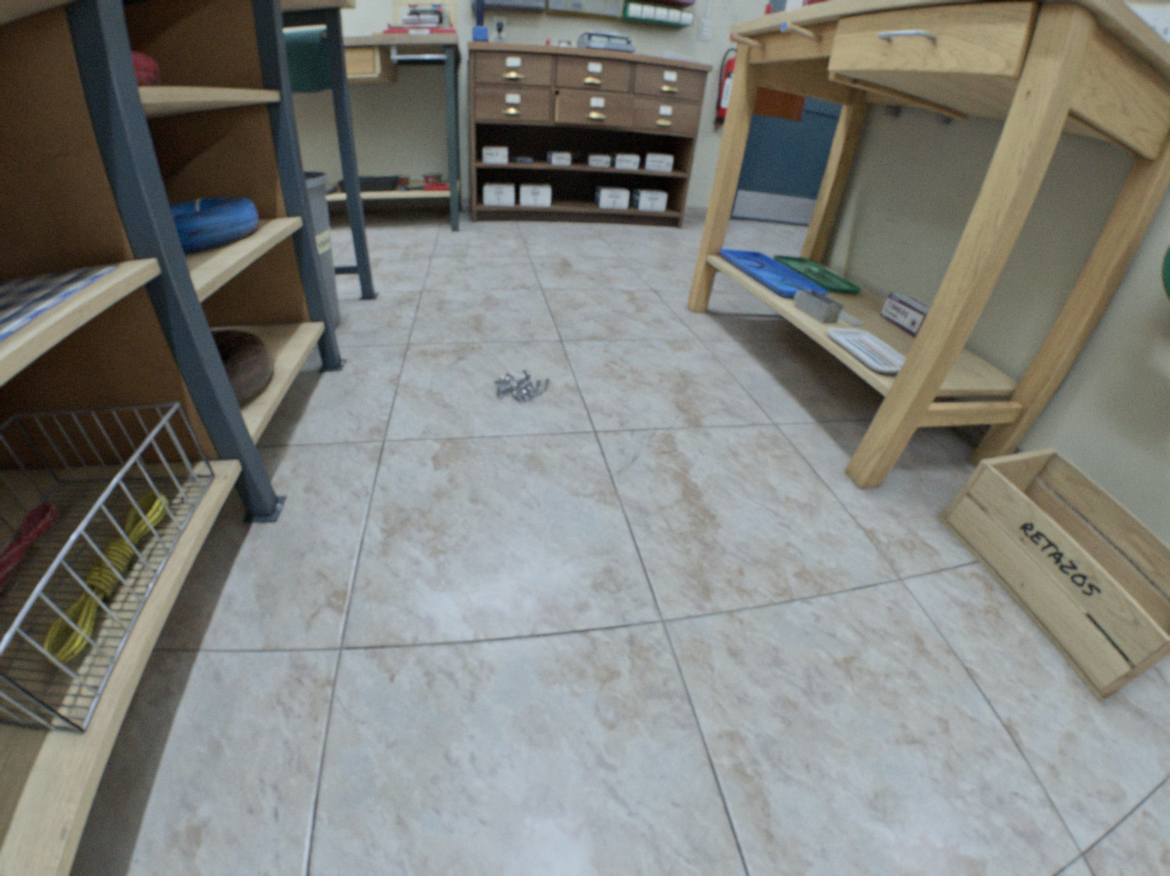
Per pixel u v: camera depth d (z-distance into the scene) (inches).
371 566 25.25
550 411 38.63
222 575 23.86
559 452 34.29
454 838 15.21
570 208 97.66
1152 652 15.32
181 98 17.47
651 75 82.07
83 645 14.16
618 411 39.11
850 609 23.90
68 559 17.82
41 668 13.63
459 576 25.10
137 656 14.87
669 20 83.92
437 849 14.85
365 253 54.26
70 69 12.02
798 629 22.95
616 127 88.01
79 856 12.17
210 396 21.73
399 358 45.09
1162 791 13.15
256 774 16.19
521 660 21.37
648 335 52.21
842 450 36.14
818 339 36.22
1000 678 19.85
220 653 20.23
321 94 89.09
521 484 31.32
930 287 41.08
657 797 16.64
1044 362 28.32
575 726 18.96
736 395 42.35
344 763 17.04
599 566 26.09
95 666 14.20
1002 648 21.28
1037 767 15.85
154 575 17.47
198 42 24.94
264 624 21.78
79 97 12.71
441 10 71.21
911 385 27.11
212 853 13.56
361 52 67.36
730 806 16.27
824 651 21.86
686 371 45.62
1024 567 23.25
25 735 11.59
